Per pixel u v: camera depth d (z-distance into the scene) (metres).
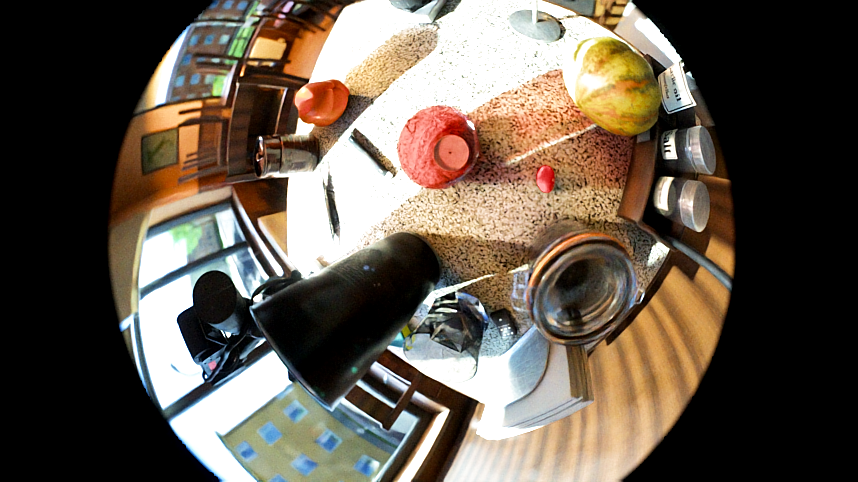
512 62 0.126
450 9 0.117
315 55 1.032
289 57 1.189
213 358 0.100
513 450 0.229
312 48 1.018
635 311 0.207
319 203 0.320
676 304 0.091
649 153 0.066
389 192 0.244
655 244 0.099
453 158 0.176
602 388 0.173
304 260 0.419
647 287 0.112
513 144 0.161
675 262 0.124
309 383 0.070
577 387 0.084
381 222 0.265
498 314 0.216
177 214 0.731
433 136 0.195
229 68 0.512
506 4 0.085
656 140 0.053
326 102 0.183
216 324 0.094
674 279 0.116
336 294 0.120
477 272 0.222
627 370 0.141
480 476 0.201
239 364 0.217
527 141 0.154
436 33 0.142
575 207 0.149
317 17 0.850
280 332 0.078
